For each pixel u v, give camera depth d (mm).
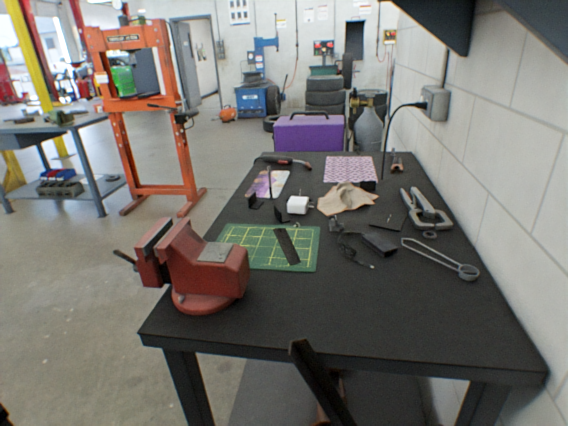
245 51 7239
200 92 9783
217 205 3137
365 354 578
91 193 2941
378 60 6876
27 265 2392
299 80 7331
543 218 572
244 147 4885
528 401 593
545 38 440
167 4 7054
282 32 6940
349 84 6427
